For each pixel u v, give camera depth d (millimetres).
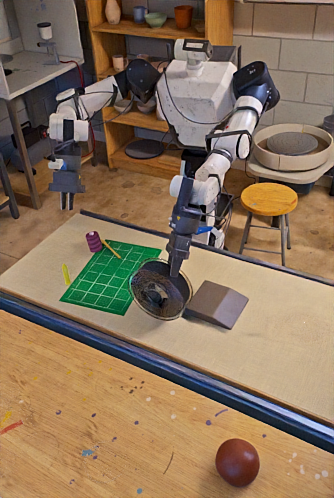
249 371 1379
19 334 1543
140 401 1322
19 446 1244
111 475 1170
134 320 1559
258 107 1638
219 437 1228
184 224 1414
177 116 1774
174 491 1132
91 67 4194
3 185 3439
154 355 1447
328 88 3325
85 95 1798
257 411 1302
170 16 3596
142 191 3823
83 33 4048
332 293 1607
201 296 1583
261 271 1712
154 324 1540
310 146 3071
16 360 1461
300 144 3102
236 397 1329
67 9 3508
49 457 1215
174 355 1440
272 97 1710
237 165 3987
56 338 1519
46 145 3922
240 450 1121
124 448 1220
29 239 3396
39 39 3779
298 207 3514
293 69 3368
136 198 3746
